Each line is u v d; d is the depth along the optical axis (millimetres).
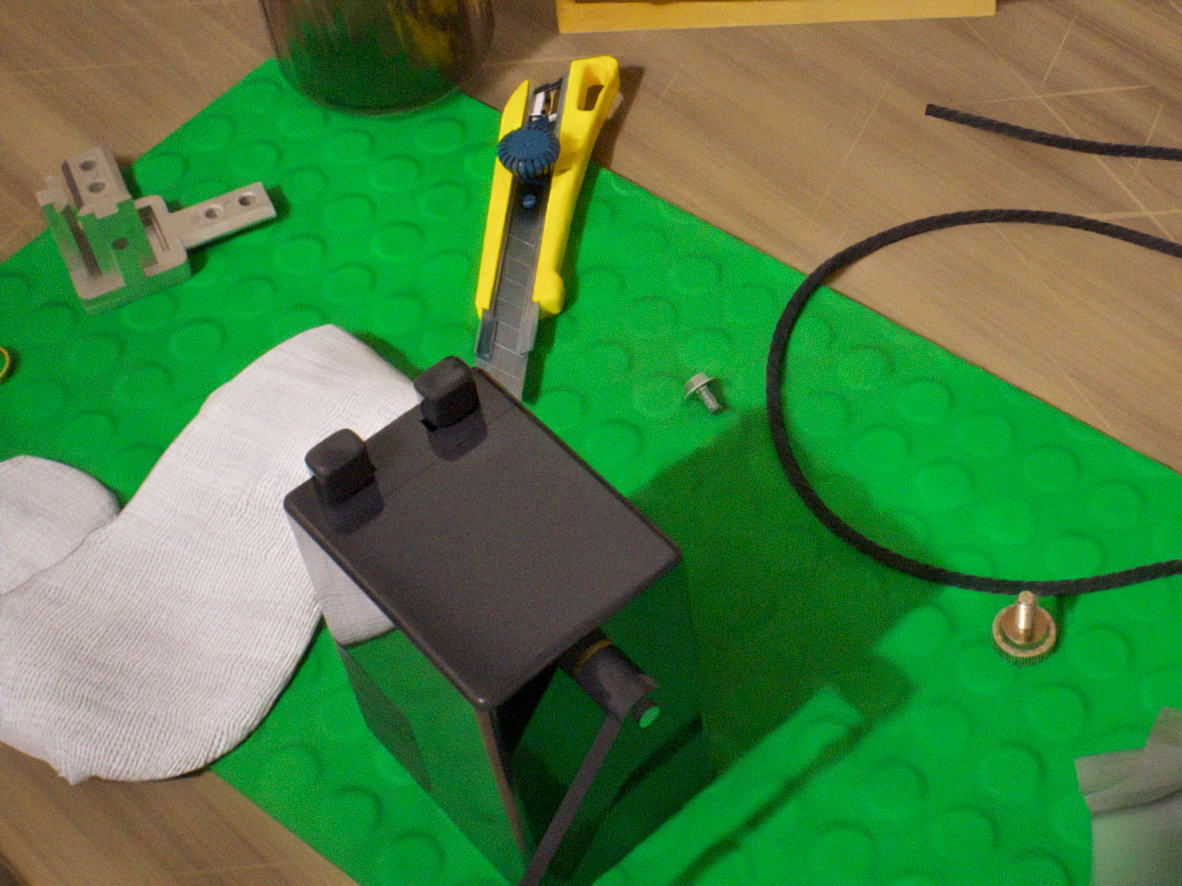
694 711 600
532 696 531
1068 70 844
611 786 545
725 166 814
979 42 857
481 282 757
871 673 658
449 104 837
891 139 821
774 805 629
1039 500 700
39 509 697
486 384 587
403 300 768
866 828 623
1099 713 646
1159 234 783
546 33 869
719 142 823
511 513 557
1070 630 666
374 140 825
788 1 862
